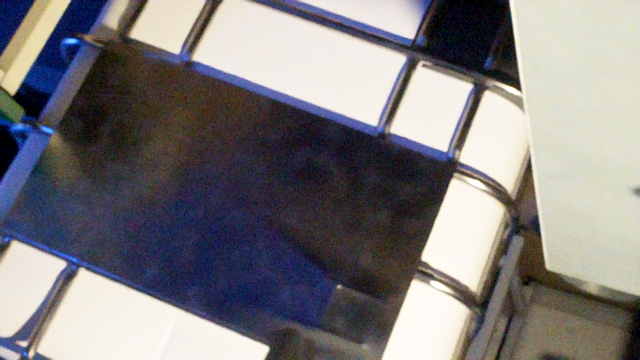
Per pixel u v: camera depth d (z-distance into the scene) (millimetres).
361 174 1636
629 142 802
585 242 1046
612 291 2714
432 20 1770
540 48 726
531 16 692
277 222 1606
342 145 1659
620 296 2692
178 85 1718
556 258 1129
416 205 1610
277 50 1781
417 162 1643
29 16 1731
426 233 1589
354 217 1605
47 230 1615
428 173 1632
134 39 1801
